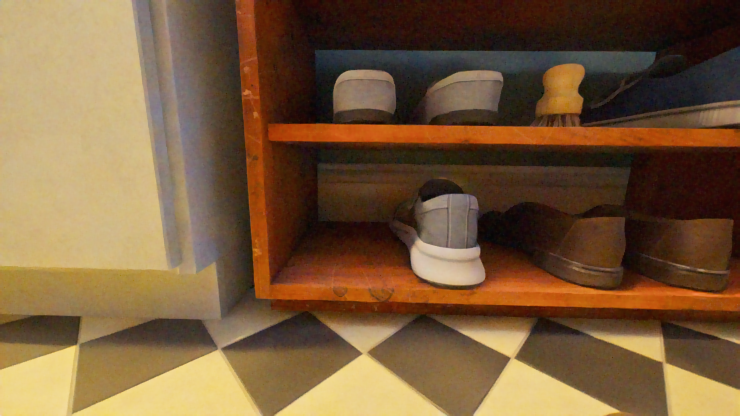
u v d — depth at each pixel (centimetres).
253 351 28.2
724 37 42.9
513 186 59.6
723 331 32.6
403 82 57.7
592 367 26.7
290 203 38.4
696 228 30.1
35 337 29.8
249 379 24.6
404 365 26.6
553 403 22.7
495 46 51.5
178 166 25.6
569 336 31.3
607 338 31.1
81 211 24.7
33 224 25.1
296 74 40.3
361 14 40.6
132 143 23.4
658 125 32.9
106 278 32.6
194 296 32.7
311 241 46.3
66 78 22.4
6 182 24.4
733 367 27.0
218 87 31.4
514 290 30.1
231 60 34.2
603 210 41.7
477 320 34.1
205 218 29.3
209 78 29.5
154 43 23.5
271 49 29.6
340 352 28.2
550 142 28.1
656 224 33.3
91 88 22.6
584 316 34.7
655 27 43.2
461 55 56.4
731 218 41.7
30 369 25.4
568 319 34.6
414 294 30.3
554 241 34.2
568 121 32.4
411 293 30.3
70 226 25.1
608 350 29.1
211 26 29.7
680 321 34.6
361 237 49.1
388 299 30.5
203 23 28.3
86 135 23.3
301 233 45.5
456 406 22.3
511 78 57.0
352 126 28.3
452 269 29.8
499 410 22.0
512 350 28.9
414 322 33.5
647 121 34.2
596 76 56.5
